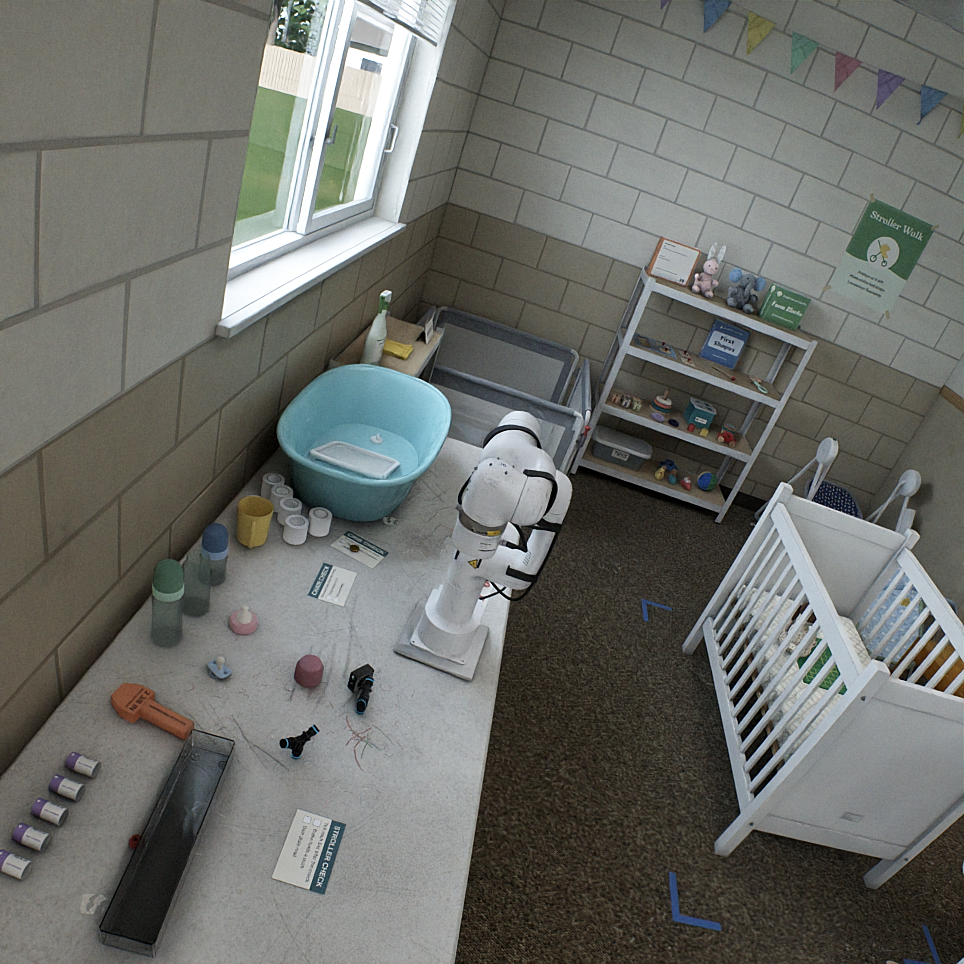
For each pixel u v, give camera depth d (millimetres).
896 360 3812
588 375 3558
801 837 1971
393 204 2613
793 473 4244
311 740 1163
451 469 2143
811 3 3010
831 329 3782
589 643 2772
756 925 1849
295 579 1504
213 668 1211
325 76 1748
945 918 2024
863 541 2554
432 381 3085
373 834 1046
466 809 1139
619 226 3669
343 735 1194
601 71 3299
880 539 2534
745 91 3254
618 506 3873
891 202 3406
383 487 1661
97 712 1062
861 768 1805
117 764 999
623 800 2132
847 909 1971
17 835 833
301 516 1622
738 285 3593
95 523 1078
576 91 3362
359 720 1234
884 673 1610
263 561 1519
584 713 2424
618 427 4245
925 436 3889
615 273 3796
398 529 1787
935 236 3452
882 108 3192
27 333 759
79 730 1023
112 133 781
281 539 1605
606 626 2902
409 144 2496
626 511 3851
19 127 627
